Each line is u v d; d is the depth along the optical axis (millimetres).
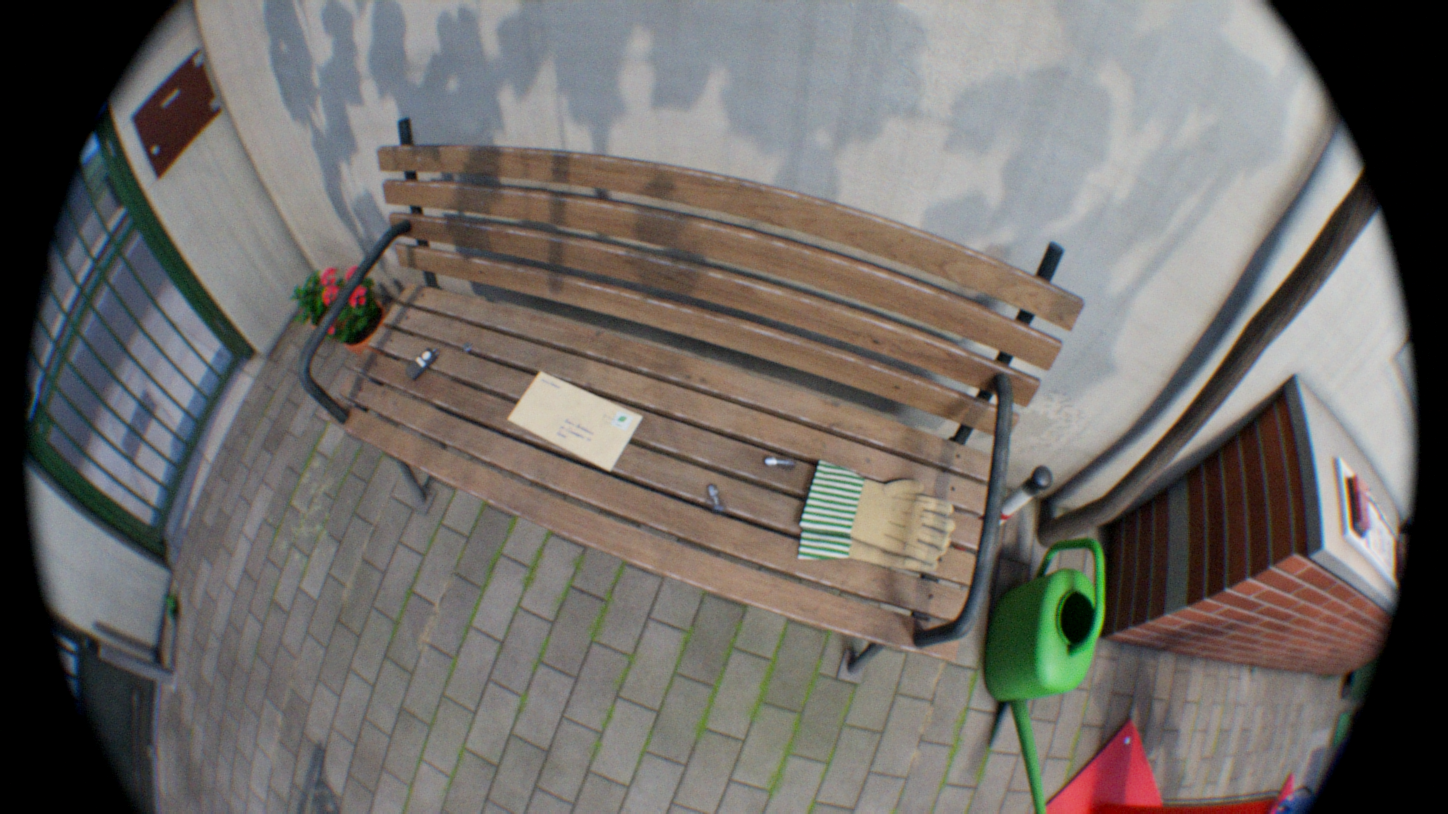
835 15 530
